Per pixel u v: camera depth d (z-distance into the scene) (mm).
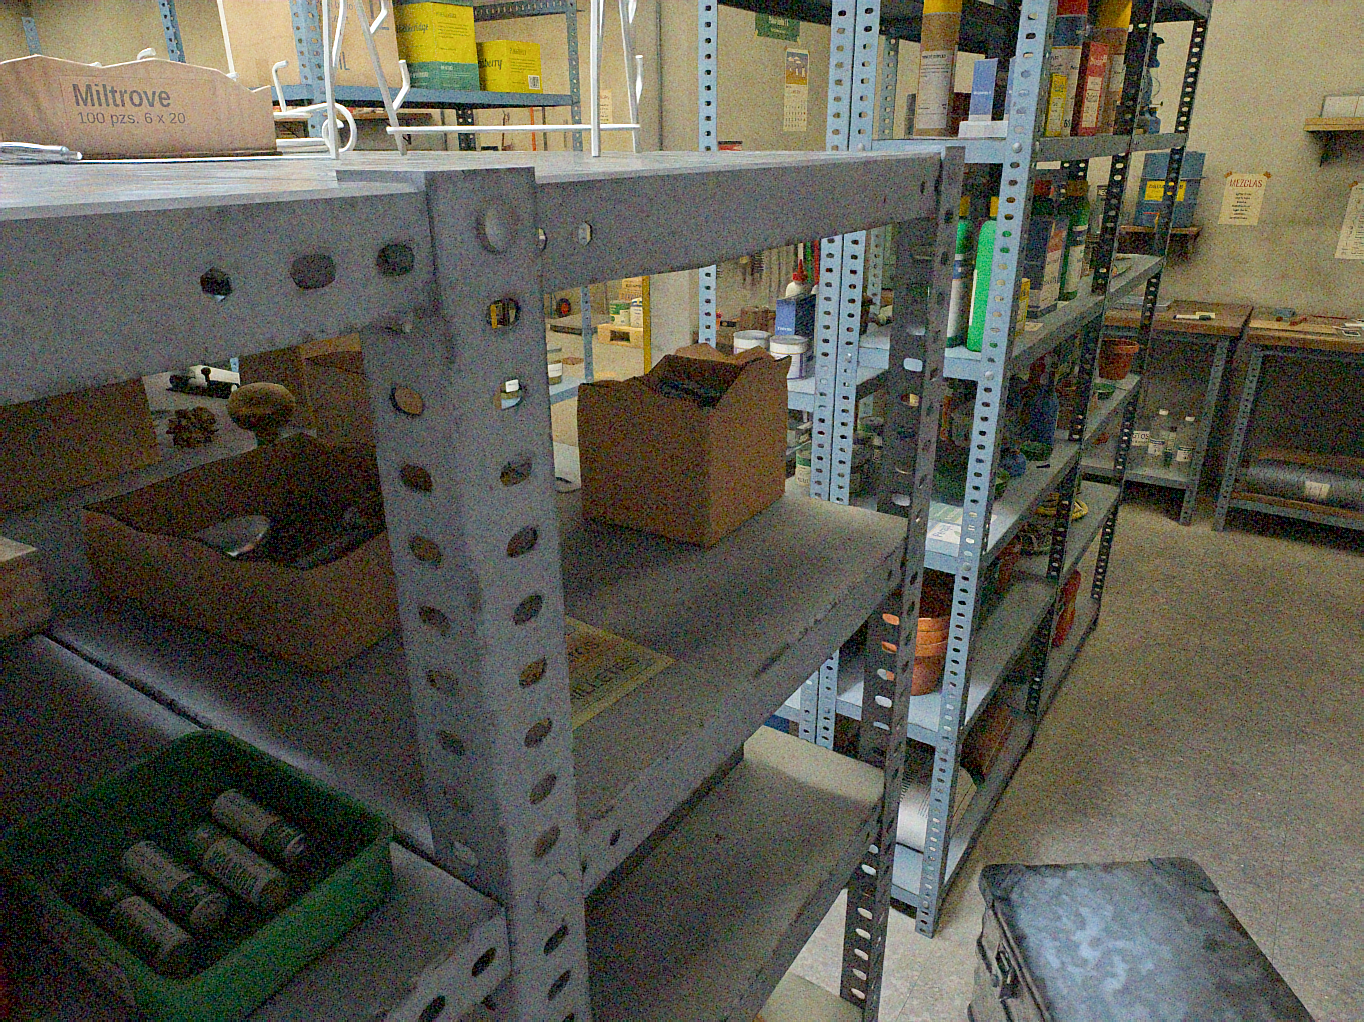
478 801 330
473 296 264
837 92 1519
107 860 360
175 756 384
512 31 8220
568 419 5683
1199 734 2658
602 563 611
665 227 336
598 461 655
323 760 420
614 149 8020
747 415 639
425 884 350
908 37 2339
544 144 8346
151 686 479
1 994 290
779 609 549
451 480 280
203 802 391
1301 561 3710
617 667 488
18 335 175
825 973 1916
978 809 2228
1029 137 1380
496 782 321
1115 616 3308
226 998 285
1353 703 2792
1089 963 1514
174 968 305
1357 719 2717
